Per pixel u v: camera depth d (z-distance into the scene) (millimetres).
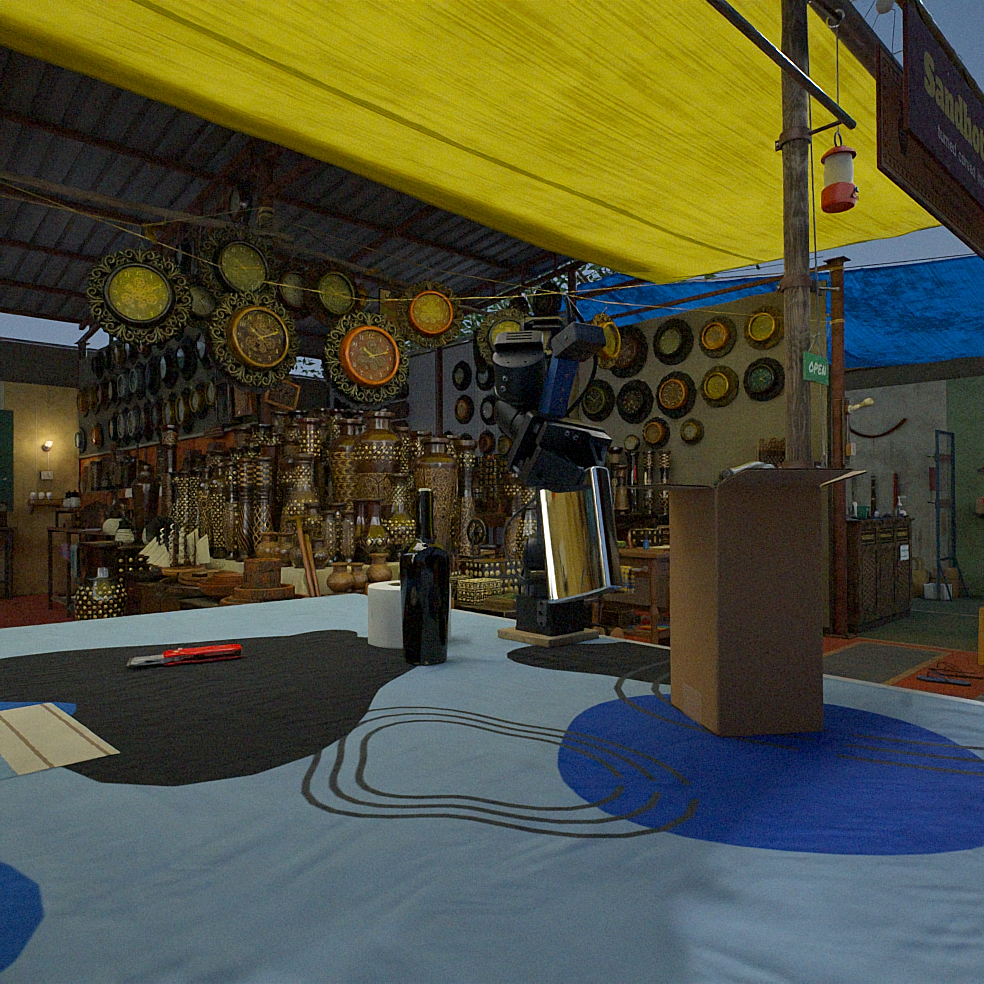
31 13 2832
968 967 394
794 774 673
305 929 433
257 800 622
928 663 4427
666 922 438
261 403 4938
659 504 6470
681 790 638
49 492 8182
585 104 3229
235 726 829
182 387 6018
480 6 2579
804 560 796
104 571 3736
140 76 3321
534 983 383
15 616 6544
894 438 8035
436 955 407
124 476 6347
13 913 452
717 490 781
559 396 798
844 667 4337
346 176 5867
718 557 781
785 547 792
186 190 5903
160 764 709
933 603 6995
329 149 3998
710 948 412
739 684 783
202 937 426
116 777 676
